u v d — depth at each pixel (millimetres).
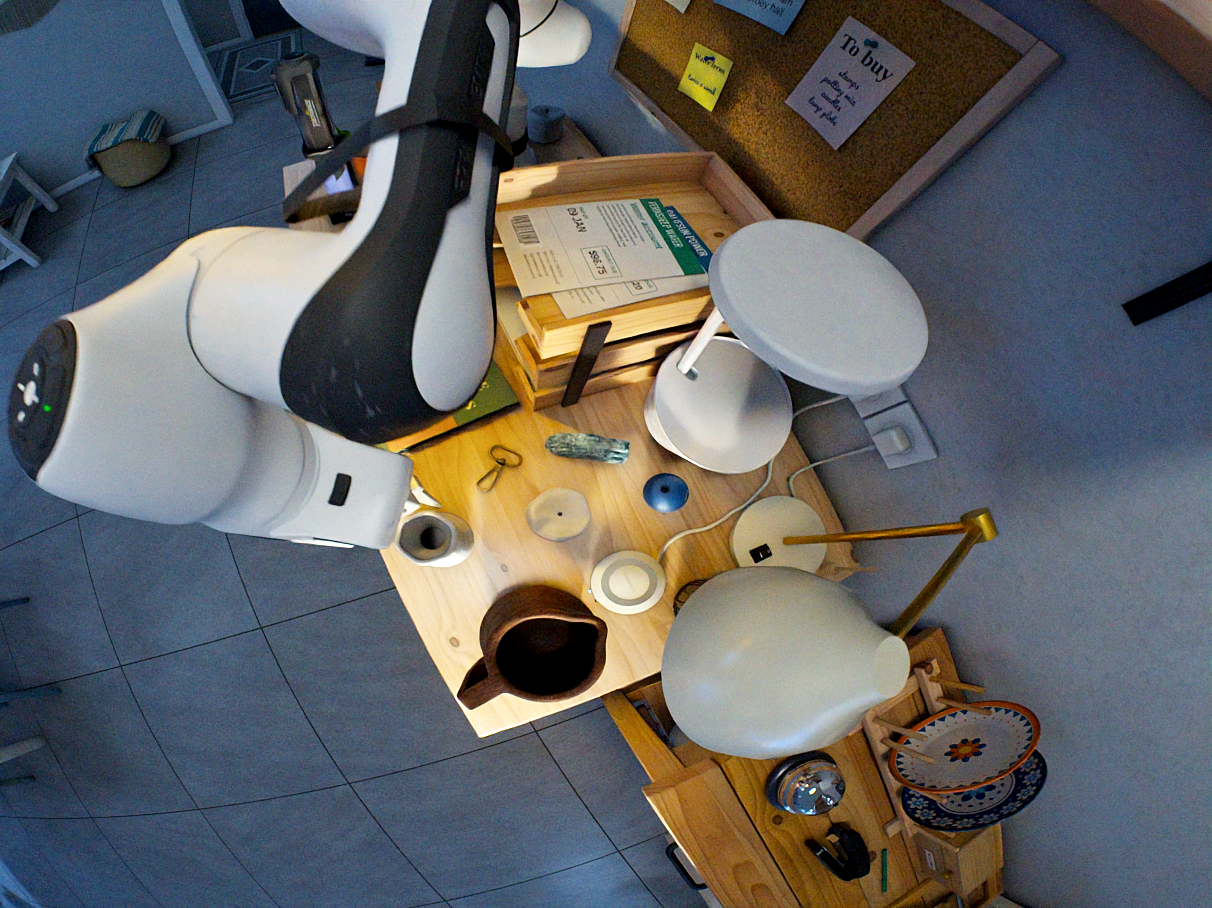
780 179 482
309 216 180
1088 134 180
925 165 311
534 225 486
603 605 565
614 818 1079
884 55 270
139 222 1338
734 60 417
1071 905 245
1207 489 195
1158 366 215
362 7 106
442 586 546
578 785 1101
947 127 273
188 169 1451
